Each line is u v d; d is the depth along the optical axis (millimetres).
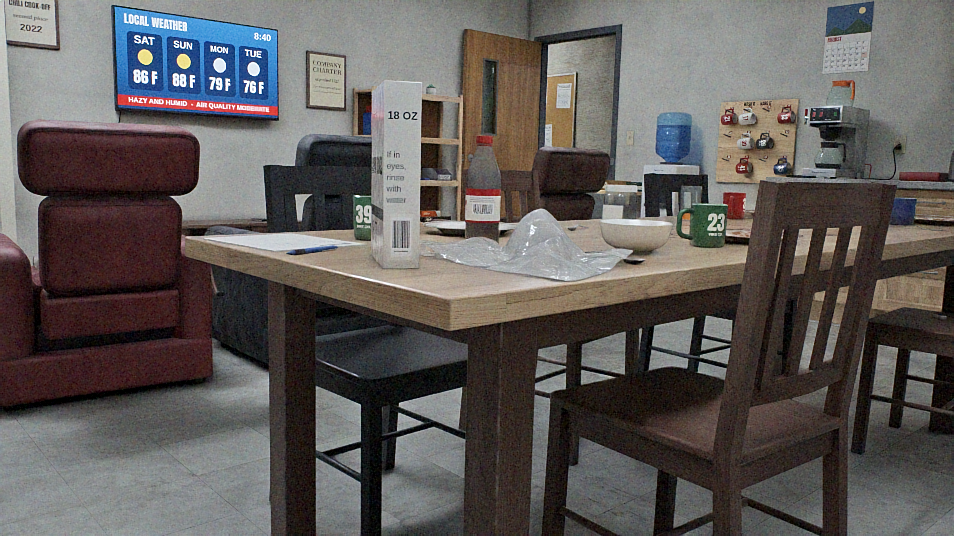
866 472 2383
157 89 4922
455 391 3123
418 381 1778
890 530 1995
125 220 2692
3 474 2197
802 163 5311
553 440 1601
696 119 5915
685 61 5953
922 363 3802
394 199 1212
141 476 2209
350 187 2130
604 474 2314
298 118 5707
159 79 4923
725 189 5770
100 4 4718
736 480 1279
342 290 1171
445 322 984
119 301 2789
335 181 2097
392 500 2096
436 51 6495
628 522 2002
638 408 1514
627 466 2381
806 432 1411
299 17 5617
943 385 2690
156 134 2678
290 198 2004
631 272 1260
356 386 1731
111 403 2855
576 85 8610
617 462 2411
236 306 3453
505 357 1153
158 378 2988
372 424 1685
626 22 6348
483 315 1016
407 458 2398
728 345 3180
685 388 1662
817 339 1368
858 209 1328
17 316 2689
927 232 2371
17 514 1955
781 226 1195
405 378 1722
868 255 1404
